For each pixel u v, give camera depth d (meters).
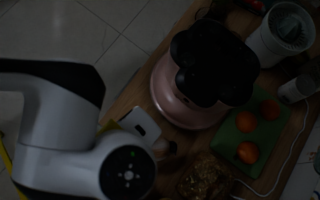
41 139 0.360
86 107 0.381
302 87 1.005
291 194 0.950
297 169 1.010
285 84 1.069
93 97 0.386
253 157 0.972
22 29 1.828
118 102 0.962
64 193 0.369
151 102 0.987
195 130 0.950
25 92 0.367
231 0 1.170
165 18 2.070
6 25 1.813
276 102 1.054
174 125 0.983
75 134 0.372
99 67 1.871
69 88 0.366
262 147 1.023
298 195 0.915
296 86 1.000
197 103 0.756
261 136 1.033
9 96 1.708
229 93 0.774
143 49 1.971
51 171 0.356
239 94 0.779
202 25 0.811
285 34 0.953
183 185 0.883
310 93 1.006
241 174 0.989
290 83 1.035
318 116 1.111
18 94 1.721
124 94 0.974
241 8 1.171
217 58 0.794
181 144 0.971
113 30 1.960
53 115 0.362
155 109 0.983
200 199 0.865
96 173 0.343
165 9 2.089
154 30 2.026
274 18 0.991
